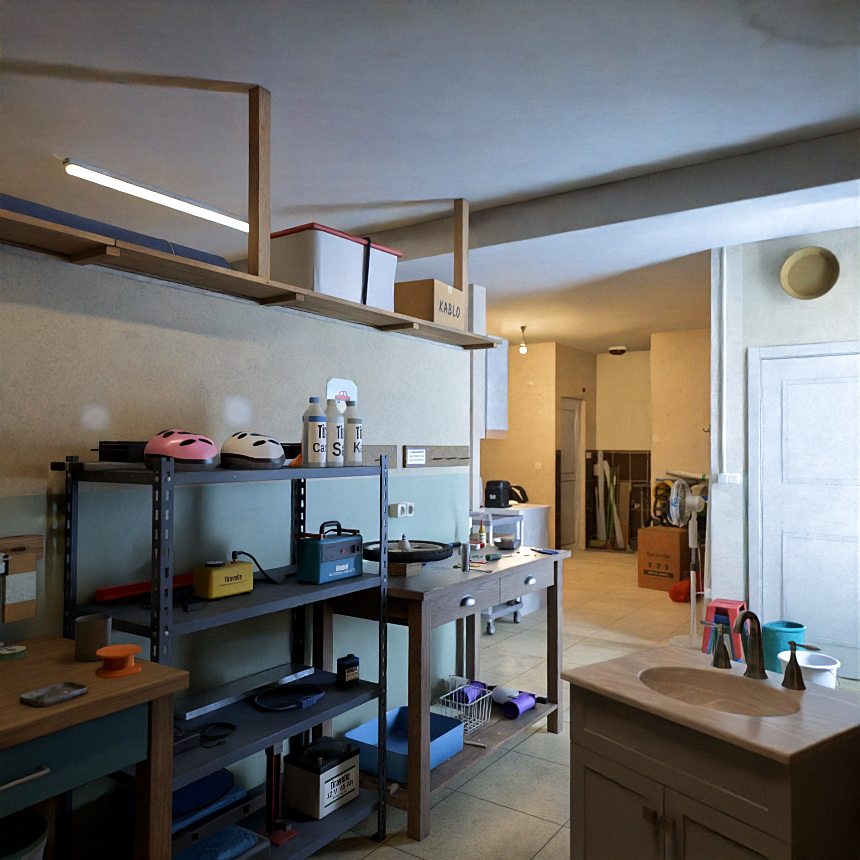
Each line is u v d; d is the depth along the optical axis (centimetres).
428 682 265.0
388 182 375.8
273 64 261.6
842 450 452.0
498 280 593.5
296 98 286.6
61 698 152.7
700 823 164.0
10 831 181.1
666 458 853.3
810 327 462.6
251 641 269.9
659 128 312.1
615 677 191.2
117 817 210.0
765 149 333.7
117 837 205.6
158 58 258.5
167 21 236.3
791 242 469.6
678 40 245.6
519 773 315.3
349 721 315.7
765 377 477.3
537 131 315.0
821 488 458.1
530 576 336.3
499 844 259.4
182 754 204.5
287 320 285.8
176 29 240.7
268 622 276.9
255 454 219.2
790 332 469.0
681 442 843.8
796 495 466.0
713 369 495.3
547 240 402.8
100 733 157.3
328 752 259.7
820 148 320.8
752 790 153.9
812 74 268.2
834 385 455.0
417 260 446.7
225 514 260.0
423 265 458.8
